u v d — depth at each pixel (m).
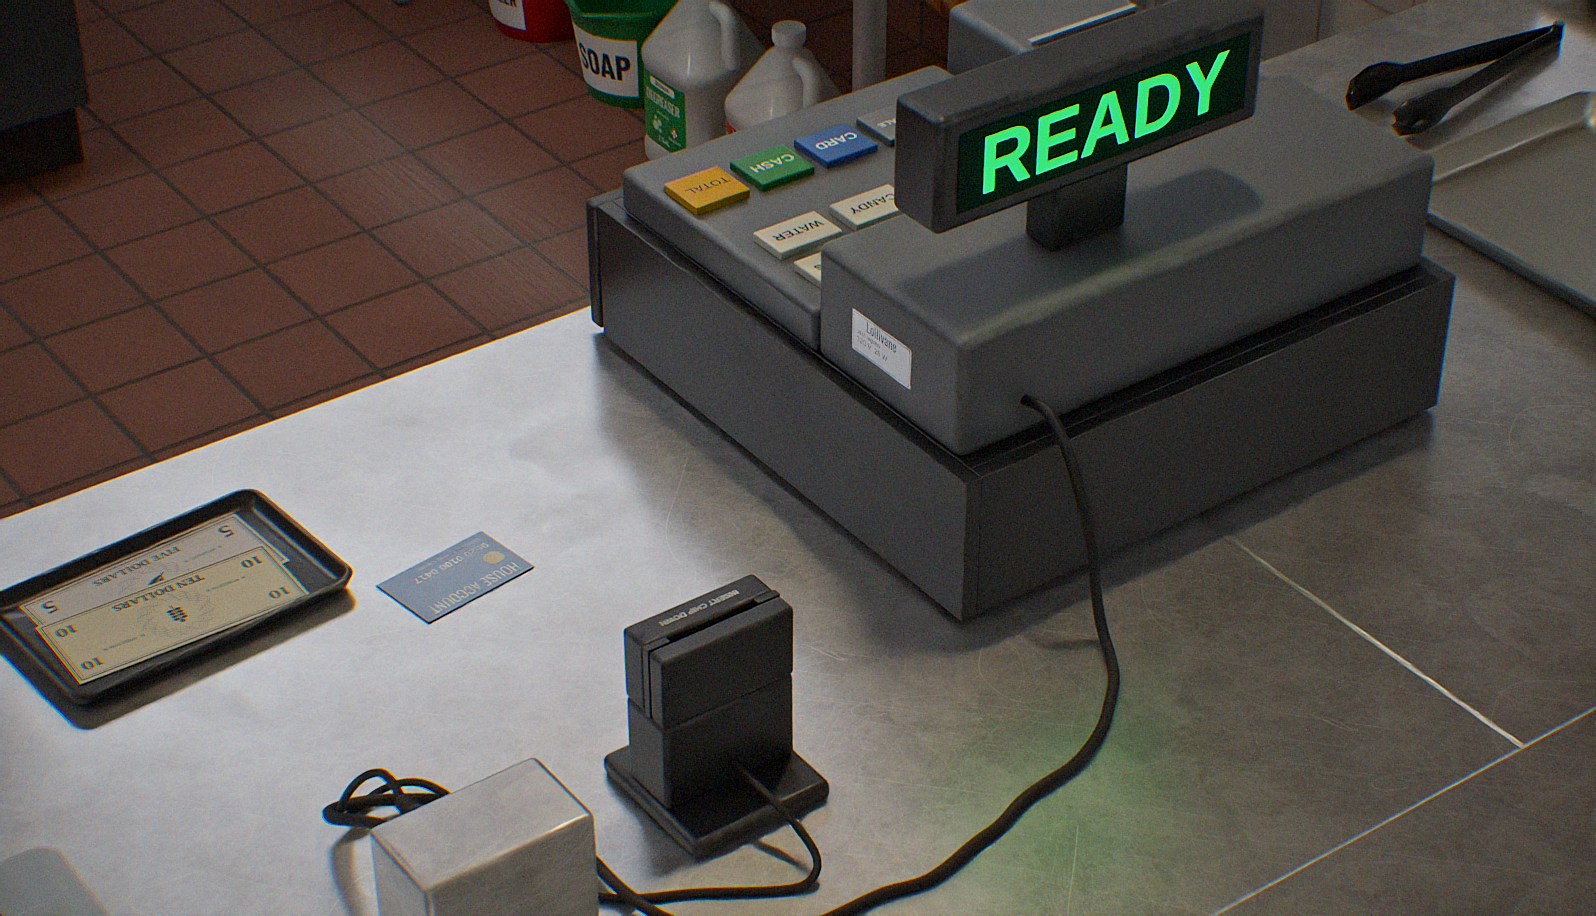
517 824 1.550
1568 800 1.784
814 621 1.915
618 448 2.068
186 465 2.046
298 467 2.046
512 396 2.119
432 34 4.615
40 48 4.075
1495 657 1.893
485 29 4.631
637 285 2.108
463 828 1.547
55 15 4.064
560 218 4.172
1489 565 1.971
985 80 1.814
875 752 1.812
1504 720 1.843
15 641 1.868
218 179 4.248
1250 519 2.010
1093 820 1.765
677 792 1.742
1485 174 2.388
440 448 2.066
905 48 4.596
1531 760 1.813
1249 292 1.957
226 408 3.784
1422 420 2.108
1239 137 2.026
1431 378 2.095
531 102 4.443
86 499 2.013
